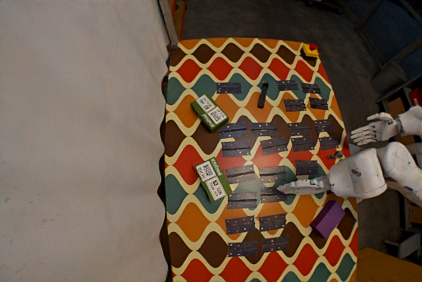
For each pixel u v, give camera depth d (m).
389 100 1.339
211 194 0.481
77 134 0.185
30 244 0.081
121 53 0.274
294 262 0.452
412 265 0.513
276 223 0.493
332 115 0.593
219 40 0.698
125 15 0.289
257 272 0.449
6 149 0.077
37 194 0.110
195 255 0.470
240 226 0.488
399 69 1.173
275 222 0.487
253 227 0.492
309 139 0.566
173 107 0.605
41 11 0.089
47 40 0.108
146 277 0.316
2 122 0.075
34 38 0.088
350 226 0.473
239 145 0.563
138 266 0.305
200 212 0.509
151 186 0.463
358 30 1.771
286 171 0.539
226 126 0.582
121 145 0.311
